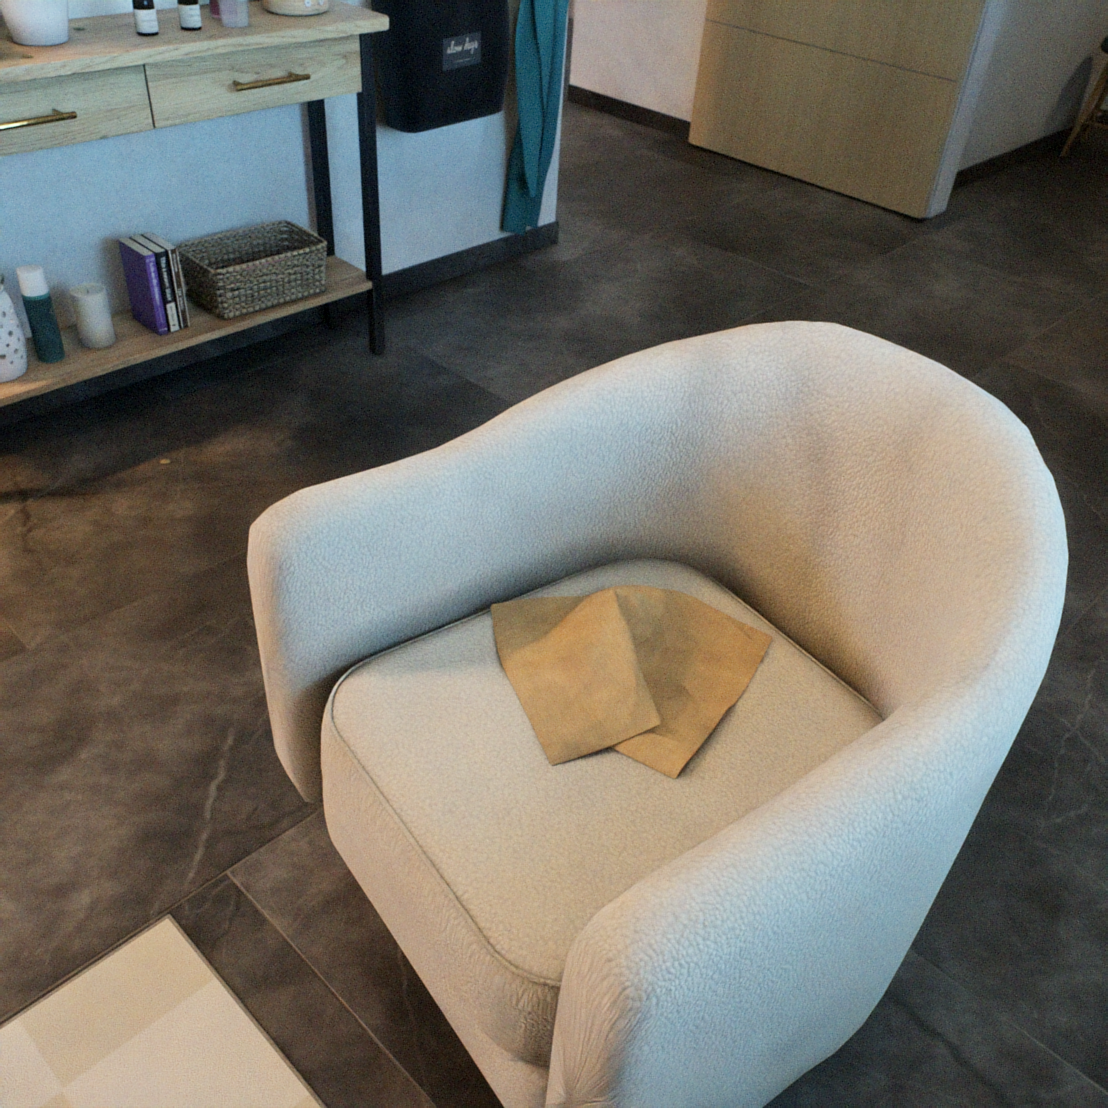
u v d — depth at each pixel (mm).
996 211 3822
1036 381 2773
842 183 3829
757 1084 995
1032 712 1795
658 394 1238
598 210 3583
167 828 1504
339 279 2537
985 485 1033
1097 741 1750
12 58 1771
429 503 1161
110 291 2347
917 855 889
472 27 2521
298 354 2647
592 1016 753
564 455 1243
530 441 1214
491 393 2549
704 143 4172
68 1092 1205
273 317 2382
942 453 1088
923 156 3581
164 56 1901
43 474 2171
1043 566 946
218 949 1362
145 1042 1255
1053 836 1588
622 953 726
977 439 1061
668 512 1328
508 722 1120
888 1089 1271
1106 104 4748
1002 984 1390
